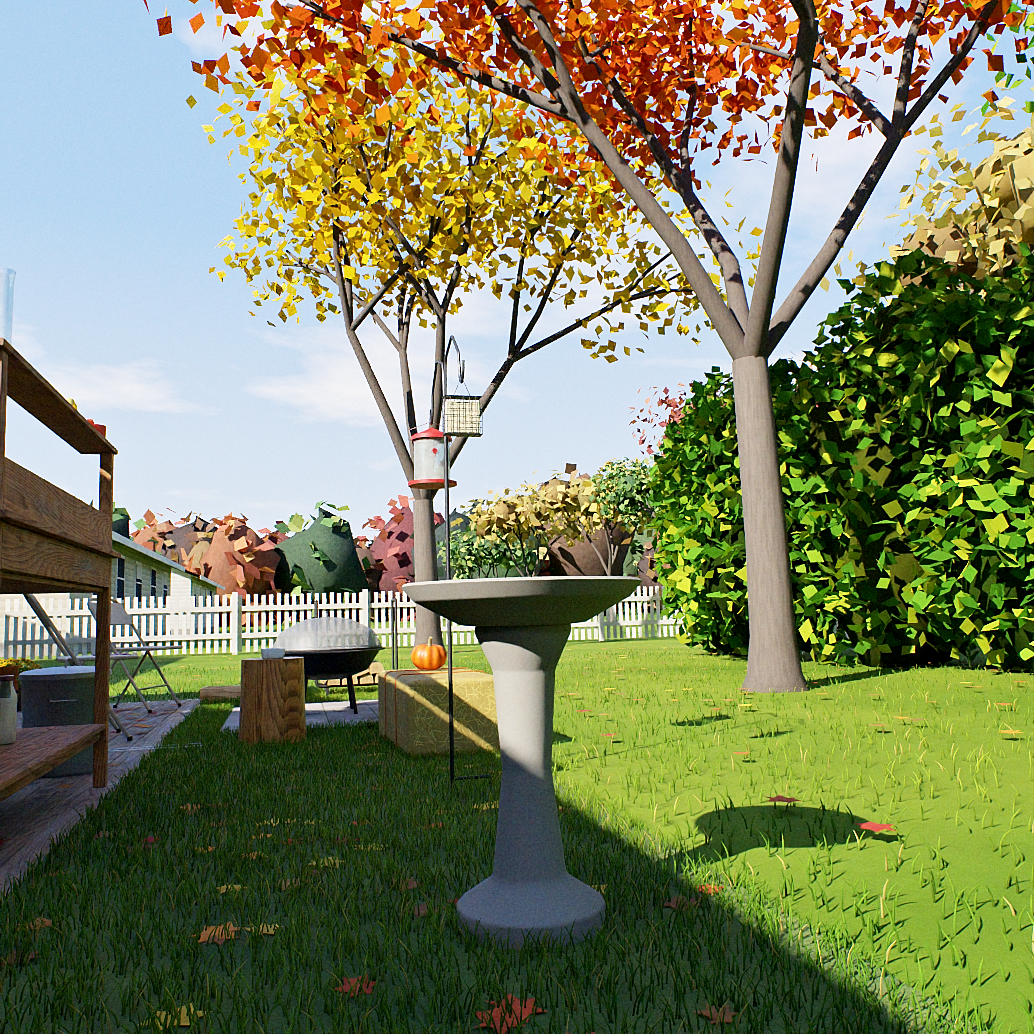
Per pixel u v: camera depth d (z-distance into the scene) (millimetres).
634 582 1756
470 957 1611
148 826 2654
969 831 2388
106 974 1580
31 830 2720
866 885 1873
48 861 2265
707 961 1562
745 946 1579
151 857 2259
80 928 1824
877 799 2738
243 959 1632
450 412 2996
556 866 1753
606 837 2425
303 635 5581
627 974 1516
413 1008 1370
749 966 1535
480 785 3092
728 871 1971
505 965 1547
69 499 2858
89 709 3748
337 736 4379
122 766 3893
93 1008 1441
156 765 3744
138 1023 1383
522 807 1757
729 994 1427
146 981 1440
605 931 1632
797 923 1736
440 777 3405
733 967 1502
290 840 2482
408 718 3853
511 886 1729
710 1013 1331
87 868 2190
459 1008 1363
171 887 2088
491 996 1432
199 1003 1449
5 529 2213
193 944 1715
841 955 1470
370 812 2791
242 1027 1293
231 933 1630
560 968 1471
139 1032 1305
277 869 2165
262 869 2205
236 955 1652
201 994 1484
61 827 2749
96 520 3259
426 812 2807
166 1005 1425
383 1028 1249
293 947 1603
